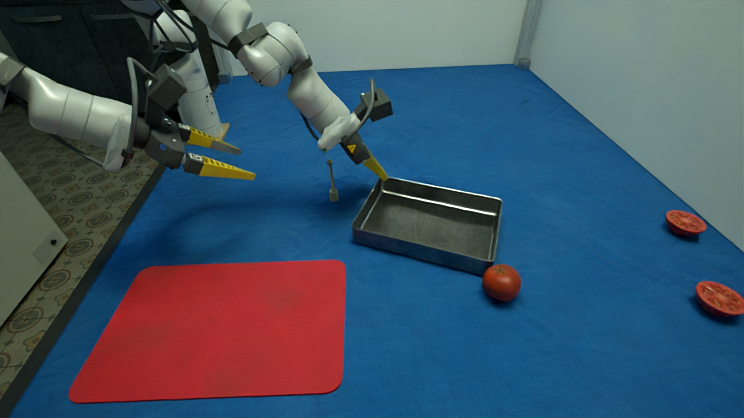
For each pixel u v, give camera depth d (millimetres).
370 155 791
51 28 2202
